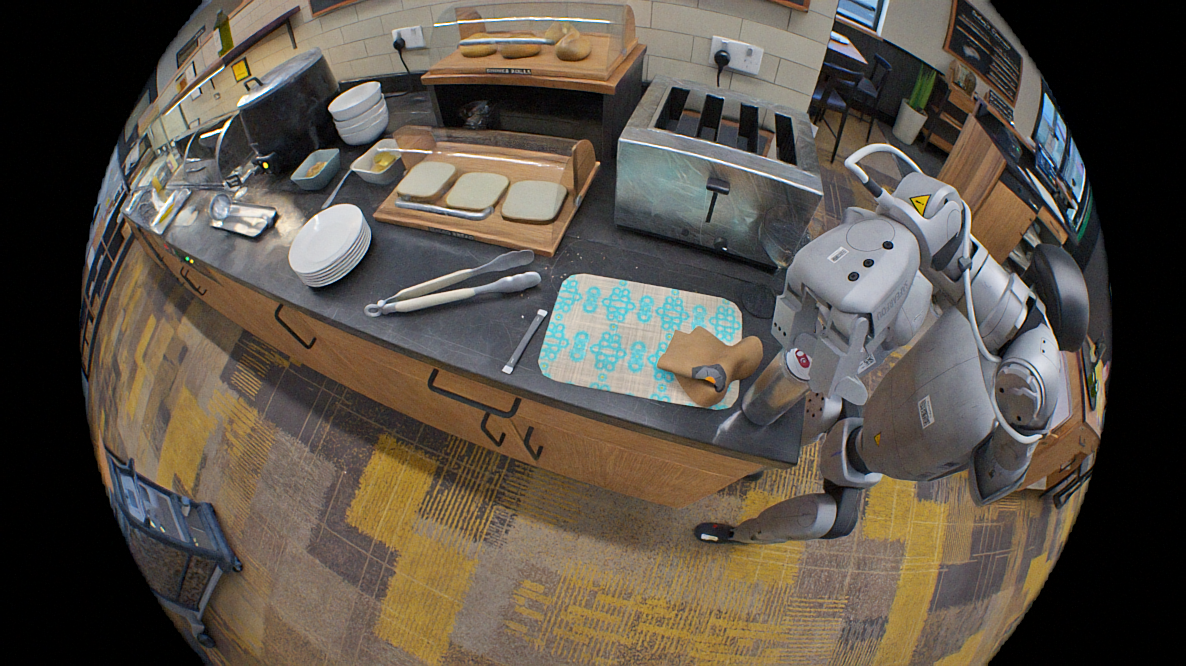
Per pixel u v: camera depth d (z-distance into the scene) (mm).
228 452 1288
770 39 658
